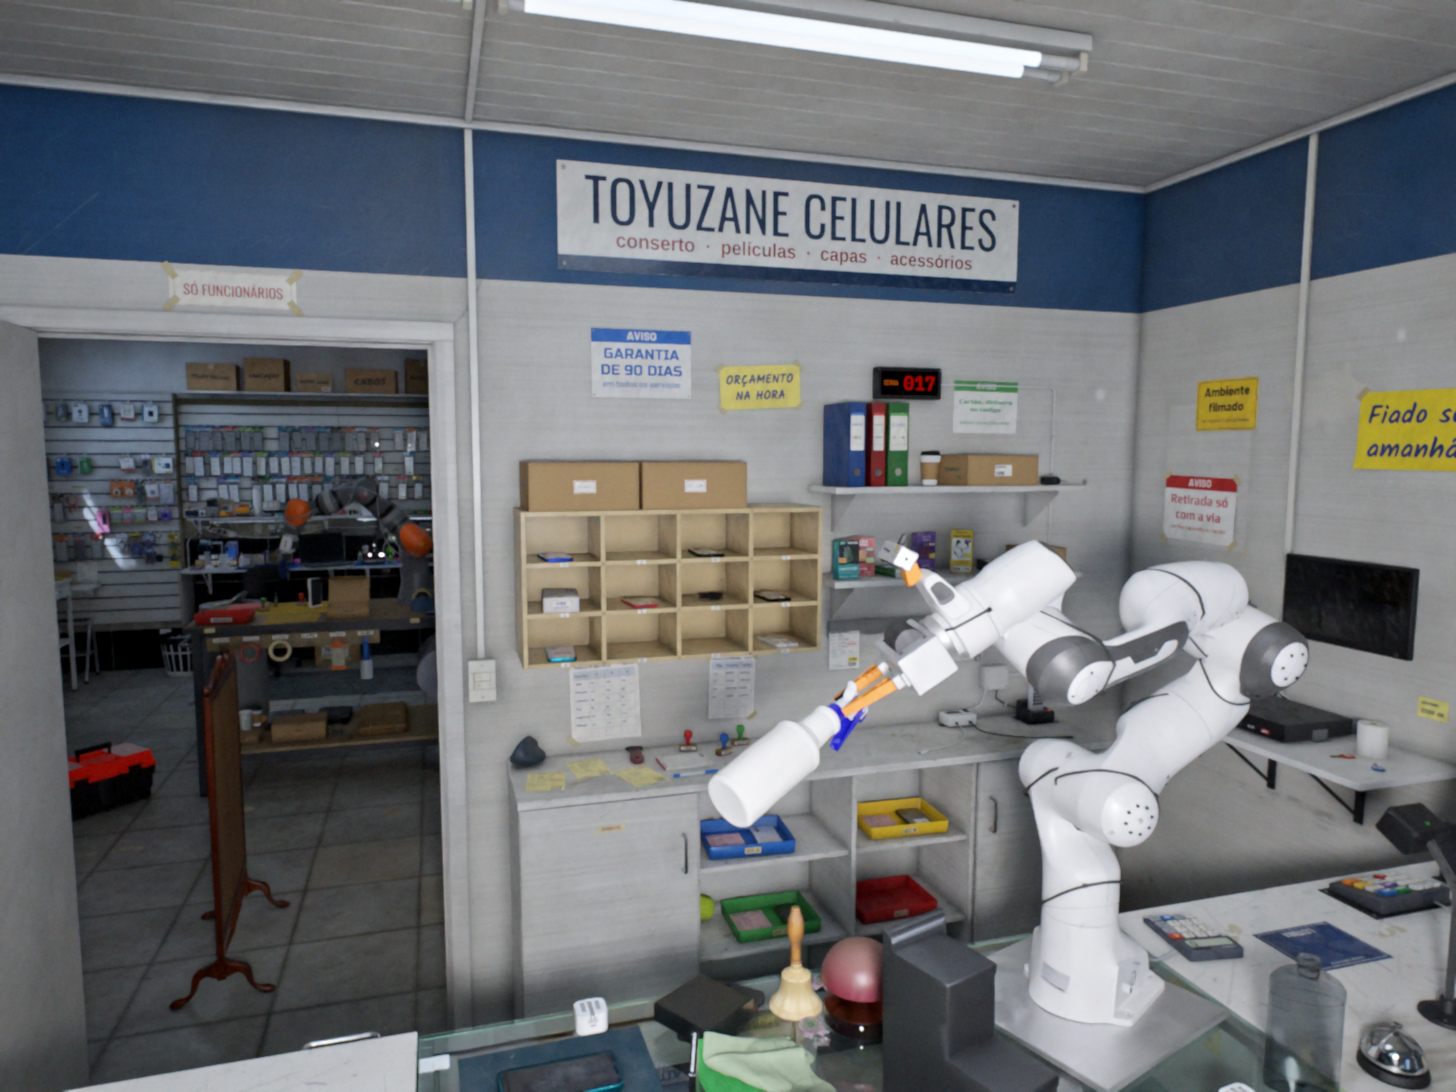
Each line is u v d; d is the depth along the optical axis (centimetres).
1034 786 148.3
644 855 257.7
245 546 799.5
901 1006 122.7
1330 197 258.8
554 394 273.8
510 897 284.5
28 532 226.2
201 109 241.2
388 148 254.7
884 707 315.1
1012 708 329.8
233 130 243.7
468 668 270.1
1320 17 196.8
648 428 282.8
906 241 300.8
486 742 277.9
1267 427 280.4
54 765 237.6
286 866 414.0
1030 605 122.1
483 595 273.5
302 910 374.5
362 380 788.0
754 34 191.1
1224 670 142.6
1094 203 319.8
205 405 779.4
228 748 339.5
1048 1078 112.7
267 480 795.9
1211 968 158.3
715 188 281.3
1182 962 160.1
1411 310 238.3
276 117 246.3
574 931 254.0
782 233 288.7
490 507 271.7
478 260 264.2
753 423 292.2
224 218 245.1
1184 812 316.1
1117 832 132.8
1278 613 278.6
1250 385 285.6
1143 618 130.8
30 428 229.3
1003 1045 119.0
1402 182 239.6
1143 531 330.7
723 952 272.3
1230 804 297.6
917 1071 121.1
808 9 186.2
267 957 339.9
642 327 279.4
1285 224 272.6
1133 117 256.2
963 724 313.5
